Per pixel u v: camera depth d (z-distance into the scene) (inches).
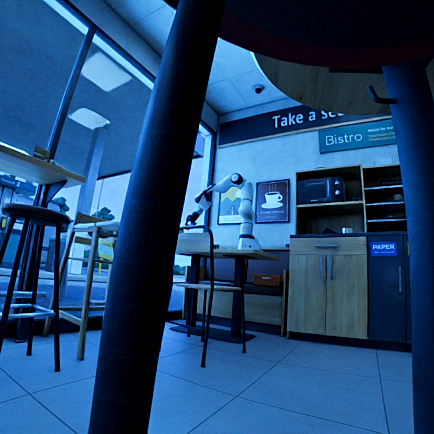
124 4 85.62
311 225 112.54
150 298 3.72
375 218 90.32
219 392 42.64
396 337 69.34
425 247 13.90
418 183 14.84
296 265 90.33
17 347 50.44
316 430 31.20
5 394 32.31
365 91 26.48
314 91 27.70
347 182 108.81
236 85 129.34
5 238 43.79
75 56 115.42
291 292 88.86
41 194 63.76
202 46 4.38
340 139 114.72
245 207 87.63
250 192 91.89
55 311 44.44
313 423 32.98
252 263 120.07
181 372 50.83
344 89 26.70
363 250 80.38
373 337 72.52
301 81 26.41
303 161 122.27
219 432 30.26
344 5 5.66
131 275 3.66
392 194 96.35
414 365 13.37
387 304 72.92
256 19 6.37
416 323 13.67
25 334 56.06
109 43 87.51
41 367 42.85
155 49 107.80
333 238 86.17
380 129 106.33
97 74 128.68
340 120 116.69
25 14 92.05
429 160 14.61
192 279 98.26
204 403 38.10
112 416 3.34
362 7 5.63
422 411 12.26
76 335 67.44
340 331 77.77
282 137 130.96
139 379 3.55
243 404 38.54
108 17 85.83
